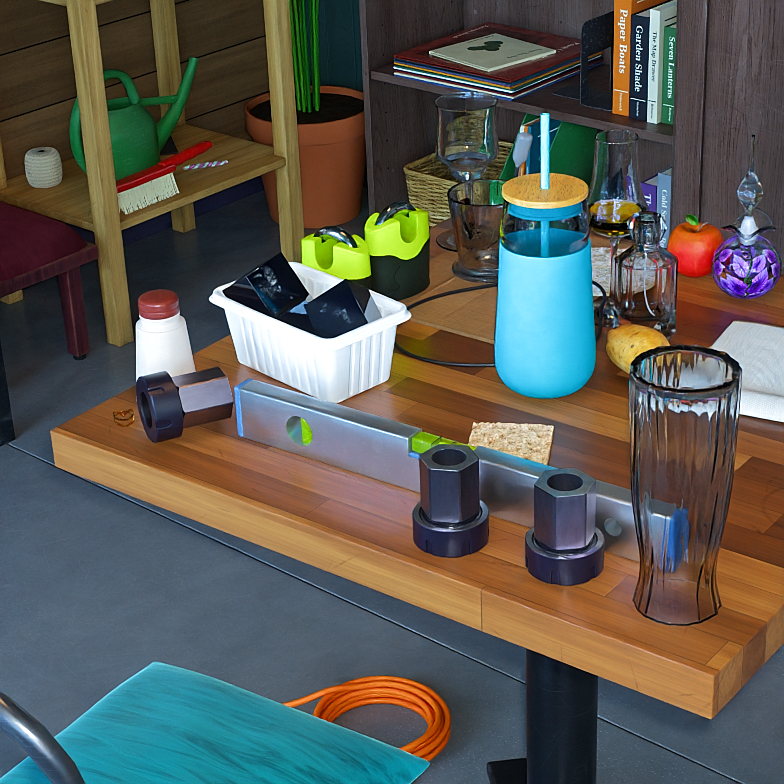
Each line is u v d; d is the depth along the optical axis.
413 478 1.544
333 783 1.539
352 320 1.686
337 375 1.685
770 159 3.134
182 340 1.689
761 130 3.125
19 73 3.764
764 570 1.417
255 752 1.558
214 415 1.652
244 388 1.627
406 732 2.457
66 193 3.692
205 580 2.824
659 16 3.311
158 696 1.653
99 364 3.551
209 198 4.290
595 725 1.900
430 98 3.972
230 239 4.125
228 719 1.607
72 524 2.995
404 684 2.499
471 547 1.450
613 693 2.518
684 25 3.142
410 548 1.467
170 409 1.617
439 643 2.648
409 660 2.609
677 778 2.348
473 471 1.437
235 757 1.554
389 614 2.718
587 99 3.537
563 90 3.611
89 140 3.431
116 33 3.934
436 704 2.454
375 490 1.555
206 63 4.164
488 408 1.686
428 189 3.841
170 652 2.650
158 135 3.773
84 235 4.022
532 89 3.608
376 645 2.646
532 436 1.619
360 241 1.842
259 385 1.631
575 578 1.404
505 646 2.631
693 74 3.167
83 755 1.569
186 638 2.681
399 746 2.430
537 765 1.912
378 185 3.917
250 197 4.369
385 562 1.464
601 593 1.396
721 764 2.370
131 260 4.034
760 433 1.621
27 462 3.196
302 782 1.529
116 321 3.592
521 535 1.479
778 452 1.588
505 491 1.487
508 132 4.018
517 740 2.432
